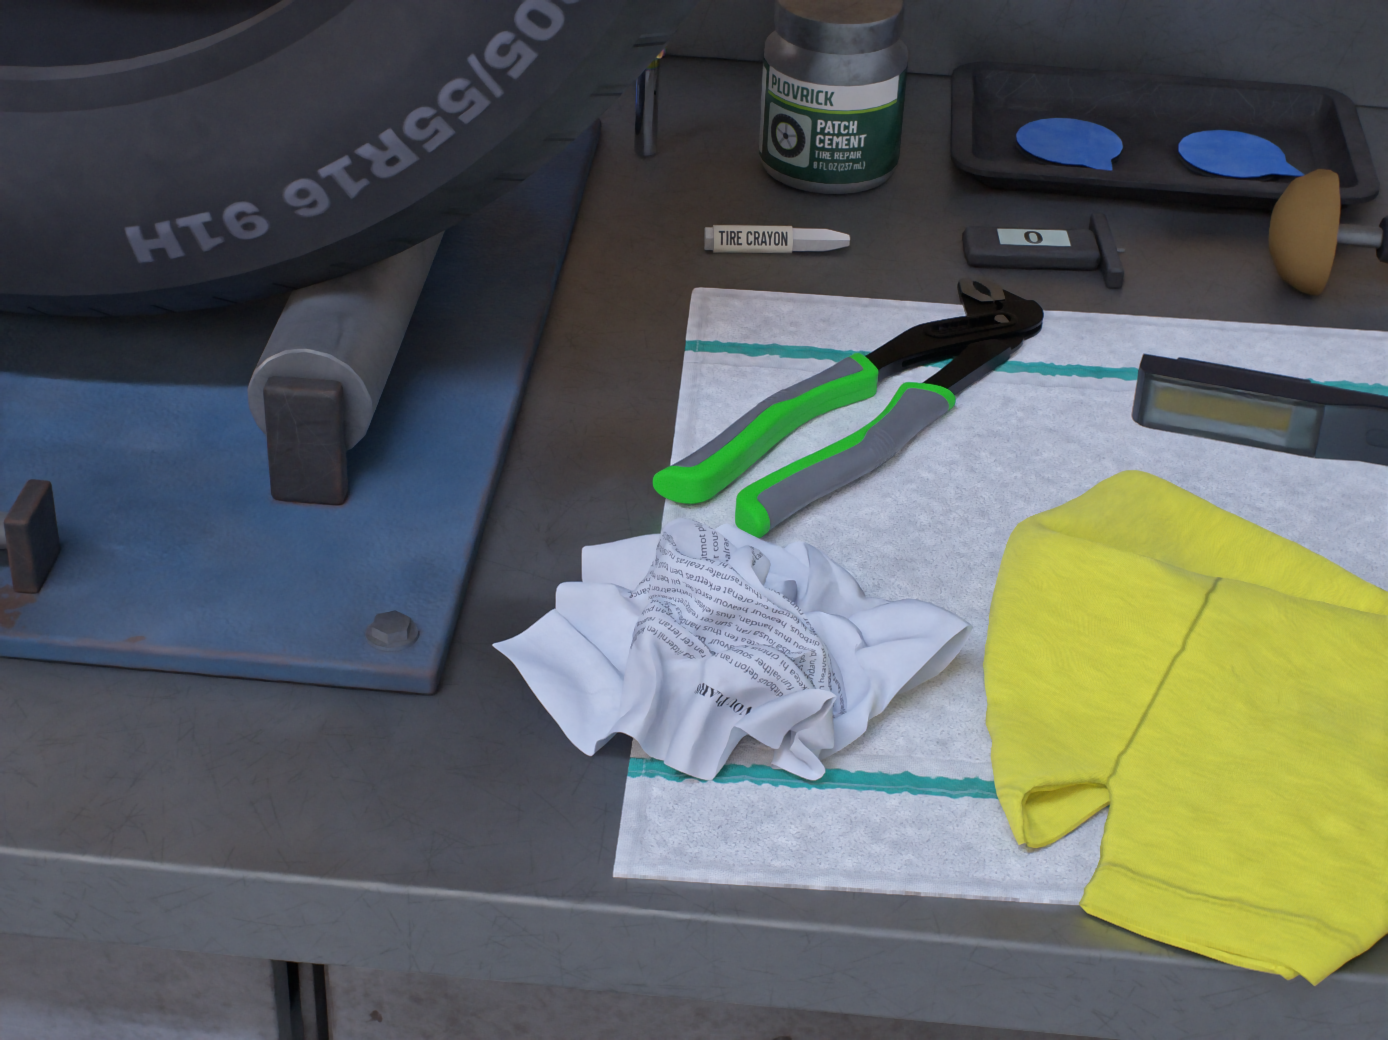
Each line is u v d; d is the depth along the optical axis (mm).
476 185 937
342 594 915
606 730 870
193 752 854
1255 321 1139
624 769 855
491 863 813
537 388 1066
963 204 1229
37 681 884
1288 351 1113
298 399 935
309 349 940
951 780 854
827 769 856
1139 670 862
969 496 1004
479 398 1034
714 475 983
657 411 1054
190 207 937
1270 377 1041
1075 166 1258
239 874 805
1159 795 828
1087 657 872
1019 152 1274
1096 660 871
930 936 792
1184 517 960
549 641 893
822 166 1216
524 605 933
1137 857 813
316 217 937
